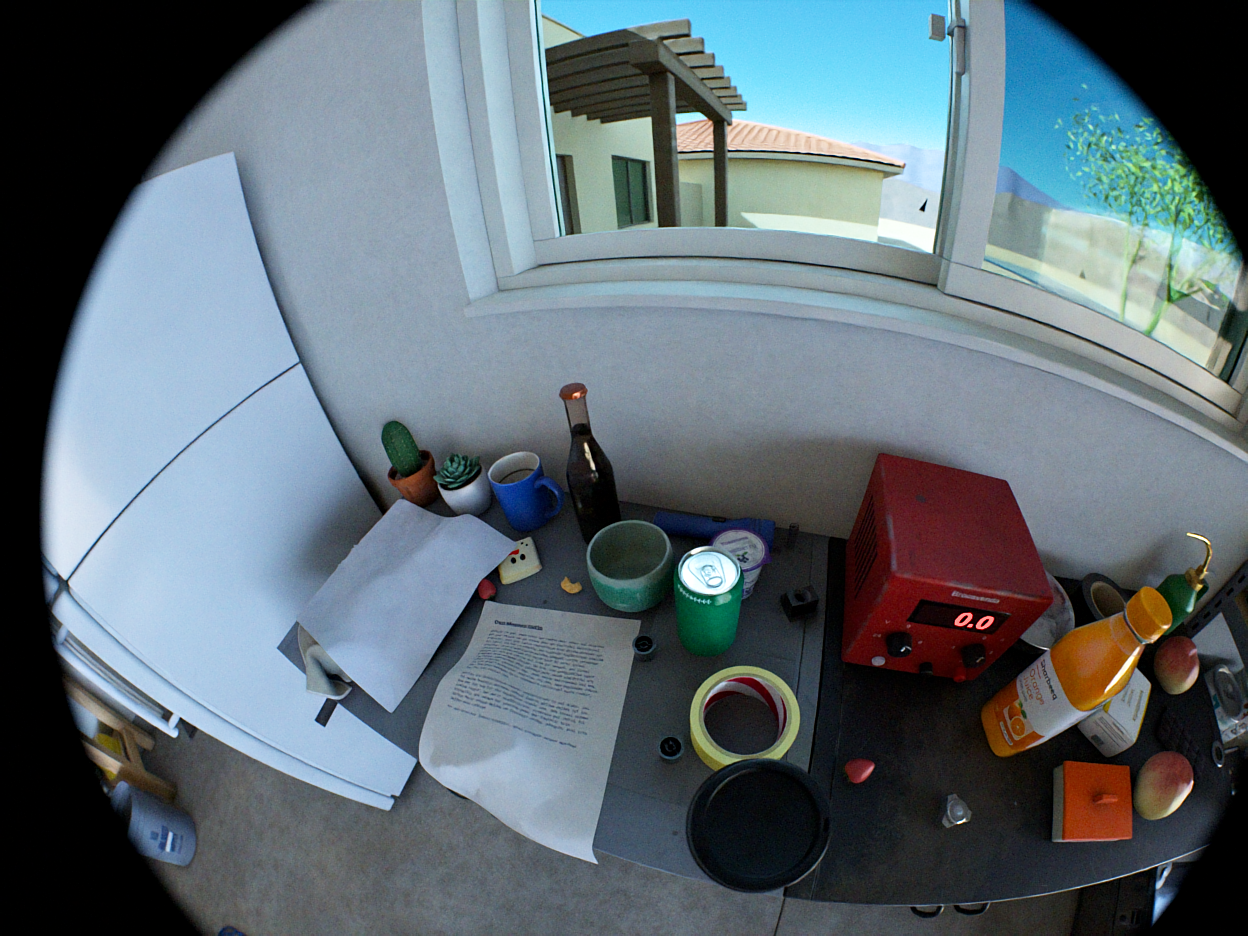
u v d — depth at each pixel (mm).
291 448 607
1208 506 261
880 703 369
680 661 427
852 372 389
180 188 194
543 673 416
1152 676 295
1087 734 276
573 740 363
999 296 321
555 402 534
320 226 393
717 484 553
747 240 421
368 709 374
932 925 621
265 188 338
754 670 364
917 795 292
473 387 554
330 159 310
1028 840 224
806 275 385
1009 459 381
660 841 291
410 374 570
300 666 406
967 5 111
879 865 251
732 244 430
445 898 749
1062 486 370
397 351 542
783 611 466
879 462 397
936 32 160
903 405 393
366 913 649
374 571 511
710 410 476
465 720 351
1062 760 271
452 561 499
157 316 259
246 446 503
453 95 279
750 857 176
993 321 337
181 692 360
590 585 509
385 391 615
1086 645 210
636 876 851
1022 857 214
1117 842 175
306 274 464
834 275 375
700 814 193
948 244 319
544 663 427
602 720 379
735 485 545
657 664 425
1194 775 166
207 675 423
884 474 379
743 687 380
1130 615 174
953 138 251
